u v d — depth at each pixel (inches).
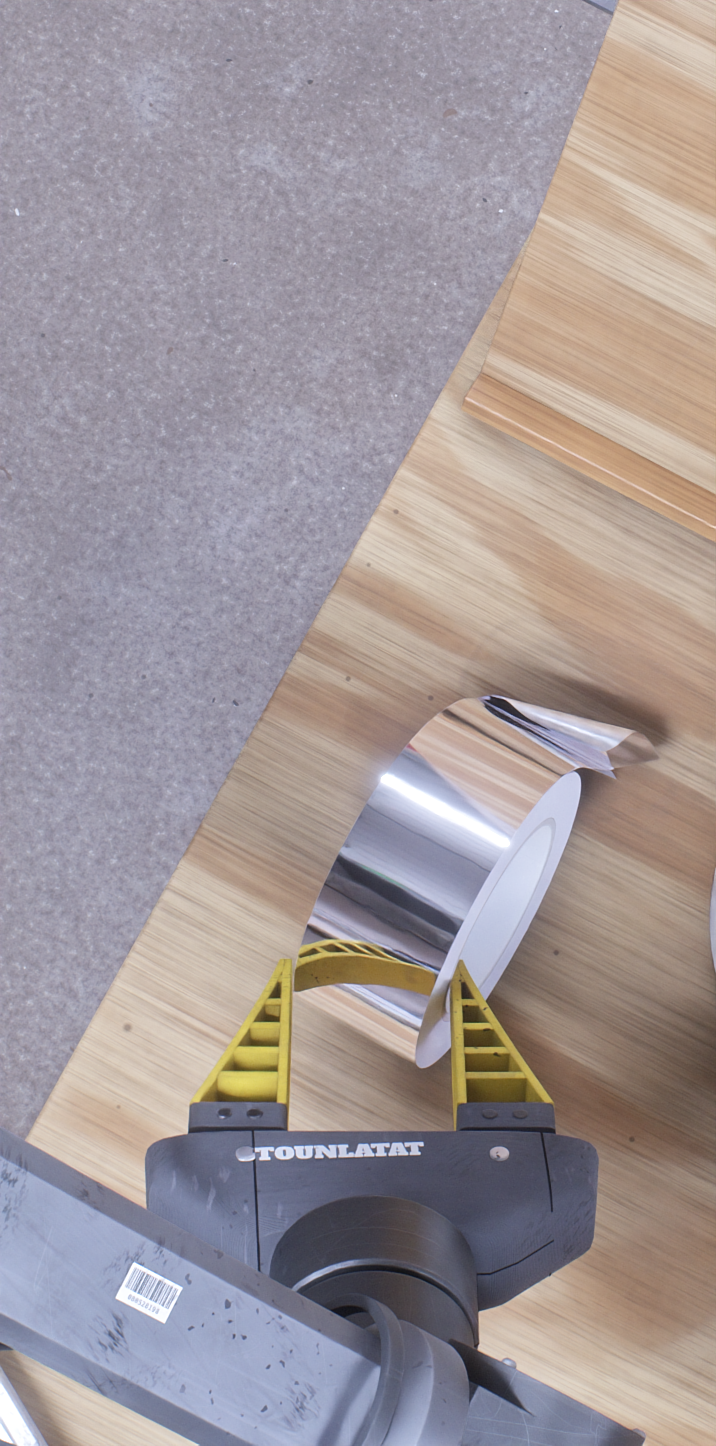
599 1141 44.71
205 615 82.42
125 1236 29.49
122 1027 44.62
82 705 81.49
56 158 85.62
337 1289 35.54
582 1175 38.25
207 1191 37.55
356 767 45.95
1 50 86.37
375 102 86.81
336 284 85.25
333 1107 44.55
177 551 82.84
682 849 45.99
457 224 86.00
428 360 84.85
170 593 82.51
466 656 46.55
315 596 82.80
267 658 82.23
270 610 82.60
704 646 46.87
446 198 86.19
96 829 80.62
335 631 46.49
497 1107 39.45
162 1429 43.09
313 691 46.22
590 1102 44.86
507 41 87.62
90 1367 29.35
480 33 87.62
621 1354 43.89
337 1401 30.67
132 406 83.84
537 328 46.19
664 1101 44.94
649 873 45.86
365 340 84.87
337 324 84.94
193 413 83.92
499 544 47.06
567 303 45.59
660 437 46.72
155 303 84.69
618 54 42.01
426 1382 30.96
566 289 45.41
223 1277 30.06
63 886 80.14
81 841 80.50
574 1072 44.96
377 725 46.15
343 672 46.33
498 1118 39.25
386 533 46.97
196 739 81.49
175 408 83.92
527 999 45.20
